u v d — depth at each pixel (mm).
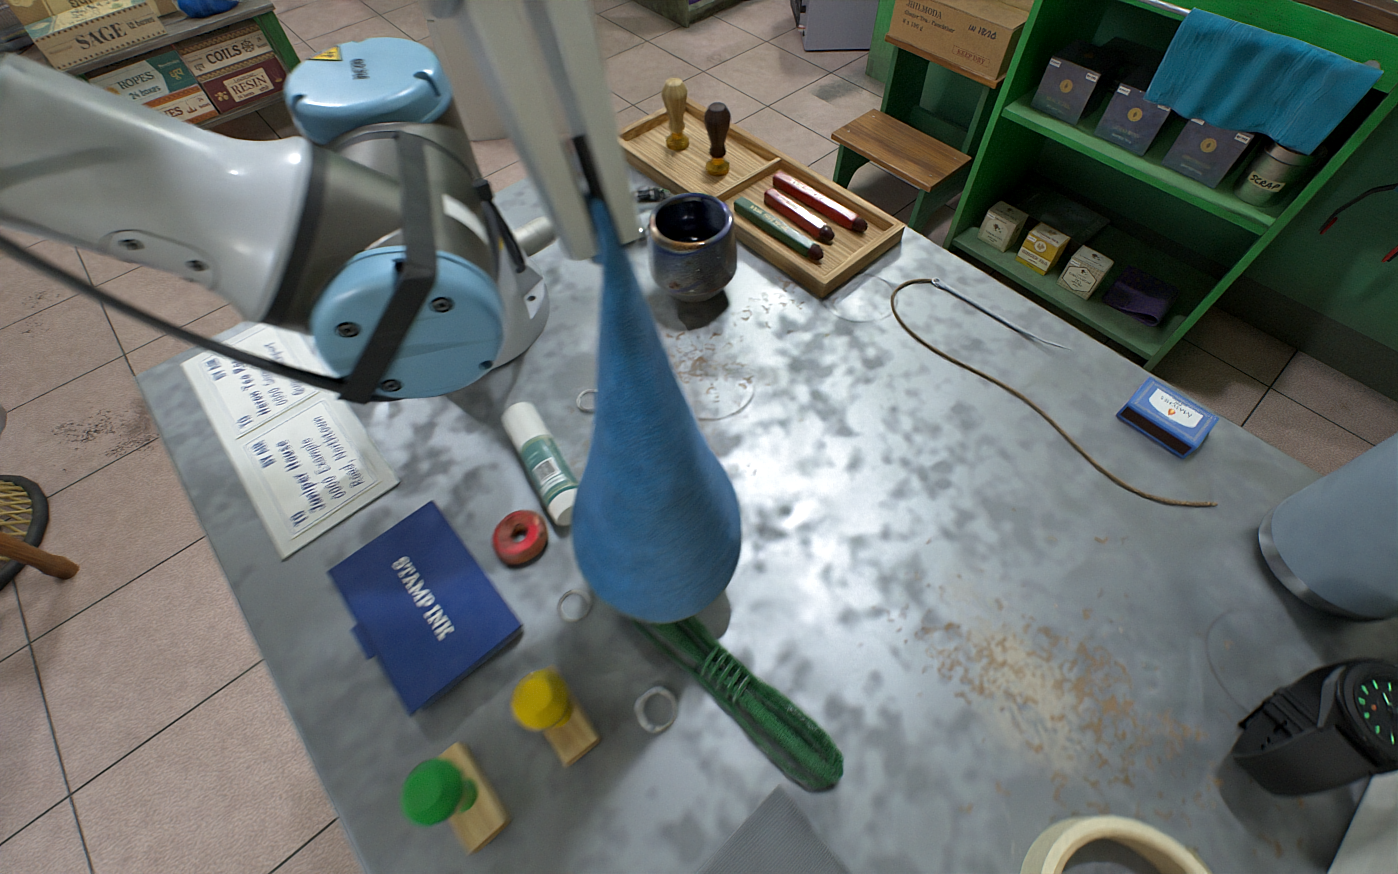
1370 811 299
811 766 321
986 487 424
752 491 426
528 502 425
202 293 1718
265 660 369
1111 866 304
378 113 335
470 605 372
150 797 1032
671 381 229
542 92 162
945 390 471
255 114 2239
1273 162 1107
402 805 274
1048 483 425
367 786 330
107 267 1787
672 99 598
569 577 395
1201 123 1154
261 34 1933
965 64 1504
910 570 392
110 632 1191
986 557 396
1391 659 355
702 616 379
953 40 1492
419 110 348
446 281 283
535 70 159
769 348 498
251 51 1942
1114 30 1438
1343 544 334
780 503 421
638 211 597
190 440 459
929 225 1814
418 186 307
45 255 1823
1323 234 1360
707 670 353
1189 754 330
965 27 1453
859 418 458
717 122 569
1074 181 1705
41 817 1016
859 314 516
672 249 468
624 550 276
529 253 507
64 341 1626
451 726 346
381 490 431
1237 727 337
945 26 1486
